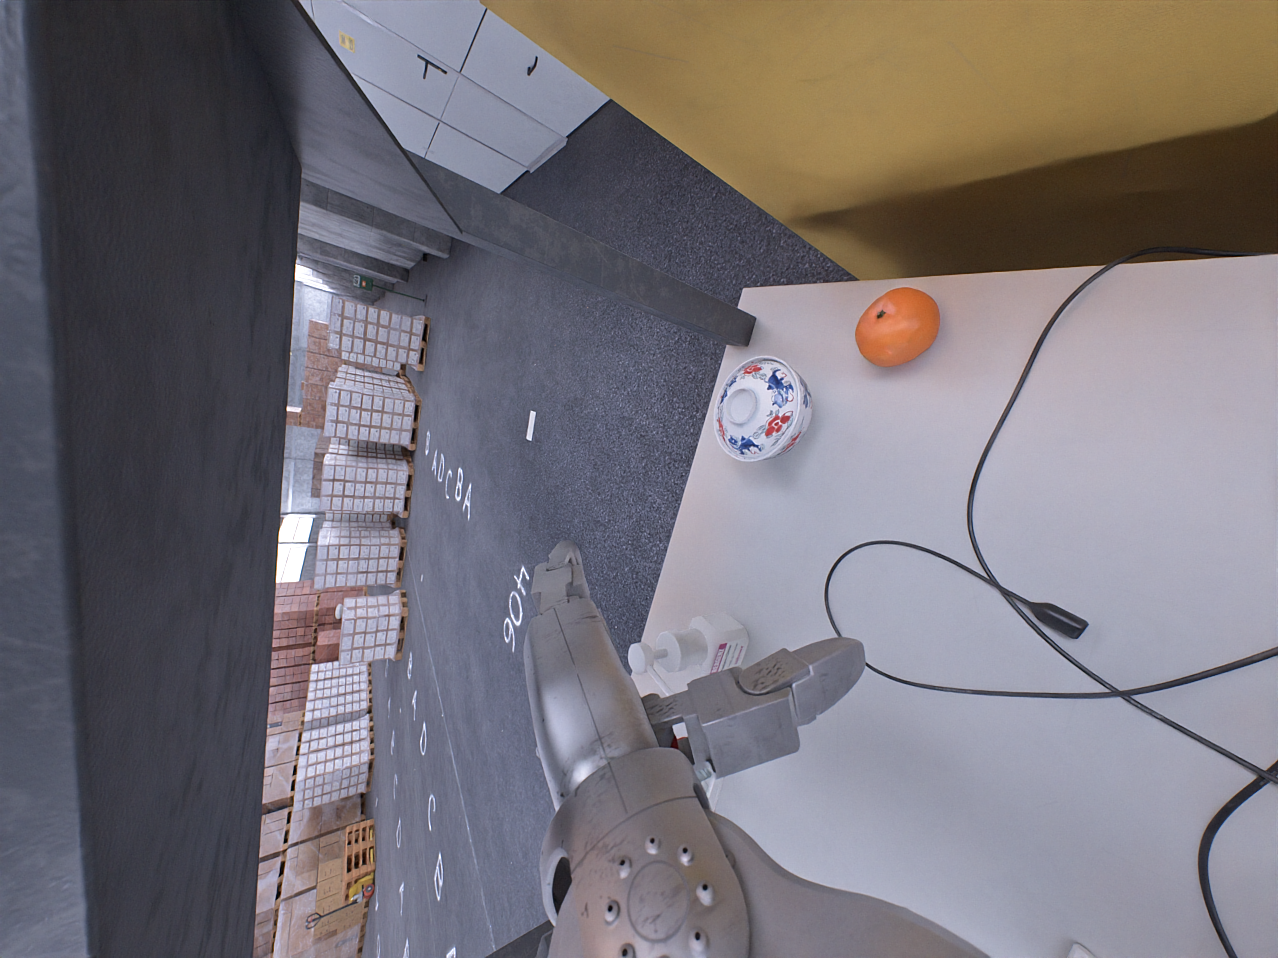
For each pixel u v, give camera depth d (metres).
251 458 0.213
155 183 0.093
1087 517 0.293
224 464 0.167
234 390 0.171
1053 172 0.345
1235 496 0.245
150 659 0.114
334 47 3.000
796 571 0.475
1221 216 0.345
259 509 0.247
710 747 0.149
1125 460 0.281
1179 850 0.252
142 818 0.119
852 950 0.076
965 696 0.341
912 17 0.252
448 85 3.100
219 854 0.228
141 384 0.095
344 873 9.416
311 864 10.735
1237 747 0.238
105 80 0.073
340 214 6.721
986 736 0.328
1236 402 0.248
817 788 0.435
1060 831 0.292
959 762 0.341
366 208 6.867
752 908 0.090
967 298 0.361
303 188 6.403
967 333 0.359
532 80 2.793
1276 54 0.223
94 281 0.075
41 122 0.061
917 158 0.370
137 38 0.081
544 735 0.140
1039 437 0.317
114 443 0.087
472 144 3.919
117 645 0.096
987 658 0.332
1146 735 0.265
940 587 0.361
